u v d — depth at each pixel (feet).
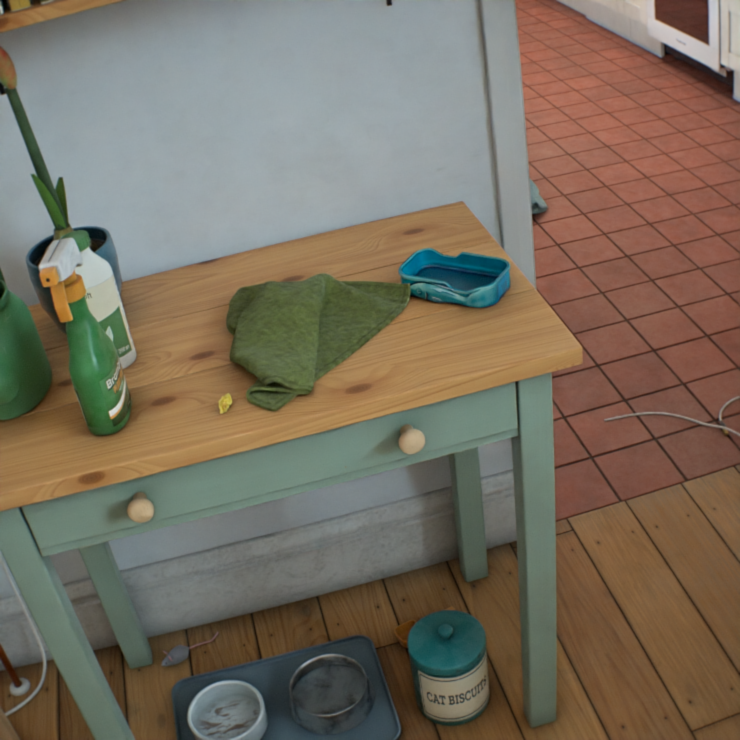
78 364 3.557
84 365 3.555
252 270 4.650
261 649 5.822
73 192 4.578
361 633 5.818
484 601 5.877
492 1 4.487
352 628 5.861
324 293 4.250
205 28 4.324
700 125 11.420
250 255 4.784
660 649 5.334
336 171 4.817
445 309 4.103
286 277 4.541
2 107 4.294
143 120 4.480
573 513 6.378
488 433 3.943
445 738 5.096
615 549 6.045
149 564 5.794
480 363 3.743
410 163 4.878
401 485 5.903
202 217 4.789
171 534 5.726
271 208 4.844
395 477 5.862
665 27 12.889
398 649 5.671
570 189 10.382
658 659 5.279
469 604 5.877
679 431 6.888
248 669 5.686
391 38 4.531
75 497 3.679
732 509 6.142
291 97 4.579
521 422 3.958
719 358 7.514
